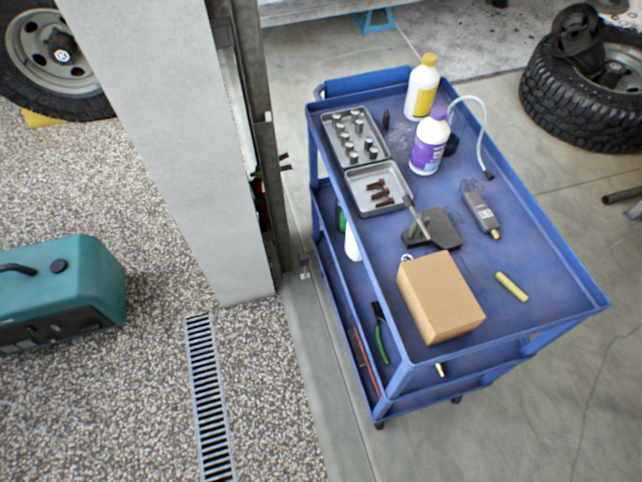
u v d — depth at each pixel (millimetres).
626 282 1761
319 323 1673
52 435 1455
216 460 1409
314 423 1469
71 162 2174
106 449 1430
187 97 853
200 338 1720
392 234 905
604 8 2883
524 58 2626
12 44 1904
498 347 1088
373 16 2918
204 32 753
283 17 2029
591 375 1551
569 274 847
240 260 1441
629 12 2901
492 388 1528
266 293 1714
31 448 1434
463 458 1404
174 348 1622
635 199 2004
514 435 1442
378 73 1162
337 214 1221
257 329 1662
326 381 1548
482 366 1062
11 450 1431
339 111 1084
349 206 949
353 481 1370
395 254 877
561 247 865
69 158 2190
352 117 1074
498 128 2284
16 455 1422
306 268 1813
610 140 2065
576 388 1526
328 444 1432
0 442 1445
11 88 2027
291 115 2359
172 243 1891
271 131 1098
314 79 2536
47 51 2061
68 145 2243
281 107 2397
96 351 1619
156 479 1379
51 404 1512
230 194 1140
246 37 865
